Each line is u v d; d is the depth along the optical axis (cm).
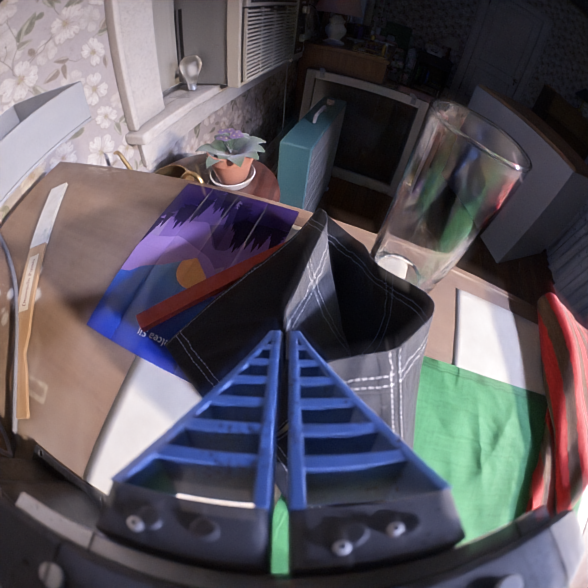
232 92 76.7
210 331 19.7
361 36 125.0
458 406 18.5
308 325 14.4
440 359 20.5
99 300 20.3
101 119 38.4
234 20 41.6
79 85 13.5
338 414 7.0
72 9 14.5
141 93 42.9
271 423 6.2
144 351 18.7
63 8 12.8
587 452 12.7
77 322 19.1
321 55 102.6
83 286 20.7
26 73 16.3
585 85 128.8
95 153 41.7
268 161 139.3
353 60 100.3
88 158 40.5
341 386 7.6
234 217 25.4
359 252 22.1
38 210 25.1
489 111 103.8
